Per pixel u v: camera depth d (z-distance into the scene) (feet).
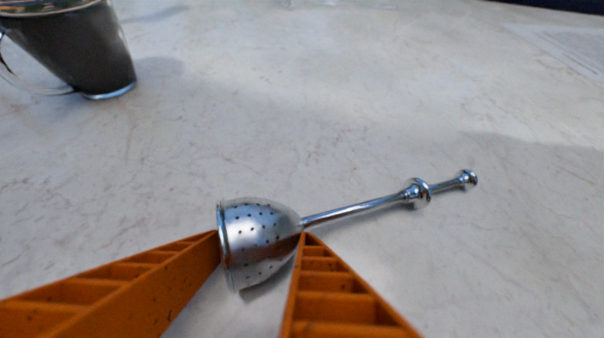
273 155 0.592
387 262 0.429
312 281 0.222
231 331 0.351
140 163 0.554
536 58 1.070
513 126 0.721
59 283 0.209
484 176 0.580
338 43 1.073
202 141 0.612
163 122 0.654
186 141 0.610
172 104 0.711
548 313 0.387
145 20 1.143
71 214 0.461
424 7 1.522
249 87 0.794
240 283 0.308
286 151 0.603
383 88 0.832
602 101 0.846
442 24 1.318
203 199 0.498
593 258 0.453
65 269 0.395
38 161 0.543
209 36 1.055
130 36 1.014
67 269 0.396
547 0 1.800
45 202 0.475
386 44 1.093
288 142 0.626
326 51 1.011
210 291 0.384
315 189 0.529
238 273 0.298
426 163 0.599
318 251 0.297
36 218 0.452
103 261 0.407
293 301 0.175
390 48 1.065
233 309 0.369
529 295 0.404
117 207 0.476
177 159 0.568
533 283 0.417
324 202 0.507
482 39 1.195
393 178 0.561
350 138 0.648
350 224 0.476
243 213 0.322
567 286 0.417
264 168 0.562
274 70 0.879
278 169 0.562
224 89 0.778
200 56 0.924
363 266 0.422
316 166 0.574
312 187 0.532
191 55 0.926
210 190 0.514
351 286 0.218
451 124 0.712
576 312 0.390
